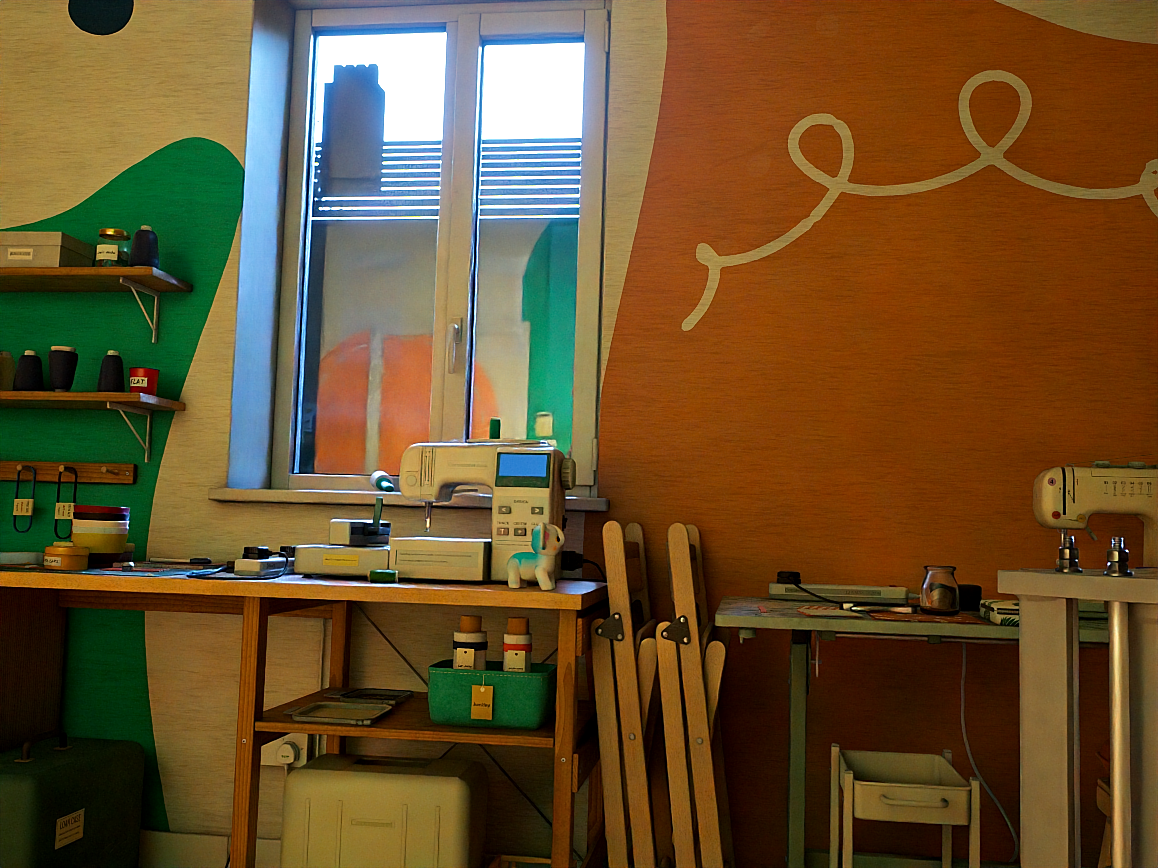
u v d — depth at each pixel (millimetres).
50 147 3002
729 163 2743
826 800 2587
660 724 2605
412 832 2242
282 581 2229
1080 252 2611
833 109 2719
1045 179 2636
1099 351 2587
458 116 3096
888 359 2651
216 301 2899
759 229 2719
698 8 2786
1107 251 2603
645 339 2736
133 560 2871
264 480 3072
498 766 2668
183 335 2904
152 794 2813
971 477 2603
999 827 2531
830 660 2612
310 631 2791
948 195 2664
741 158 2740
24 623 2685
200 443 2873
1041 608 1240
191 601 2765
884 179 2688
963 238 2650
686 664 2191
